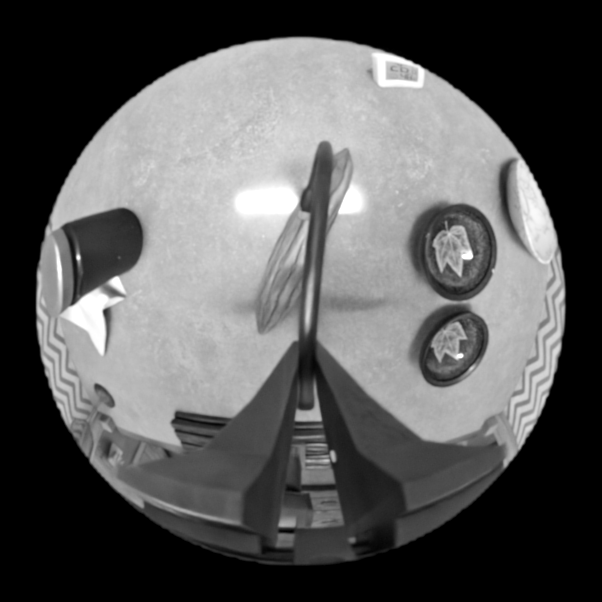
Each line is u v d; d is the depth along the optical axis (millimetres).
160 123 187
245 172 215
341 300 260
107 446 827
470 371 251
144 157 202
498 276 246
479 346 248
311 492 1582
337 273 250
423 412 324
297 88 180
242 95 182
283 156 209
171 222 231
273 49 149
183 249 242
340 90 179
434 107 175
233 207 227
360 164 210
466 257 226
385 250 241
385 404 314
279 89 180
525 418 246
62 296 114
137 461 1071
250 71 167
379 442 51
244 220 232
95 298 221
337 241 239
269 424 59
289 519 182
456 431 350
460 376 255
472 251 221
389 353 284
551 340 218
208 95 178
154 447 1341
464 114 170
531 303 258
